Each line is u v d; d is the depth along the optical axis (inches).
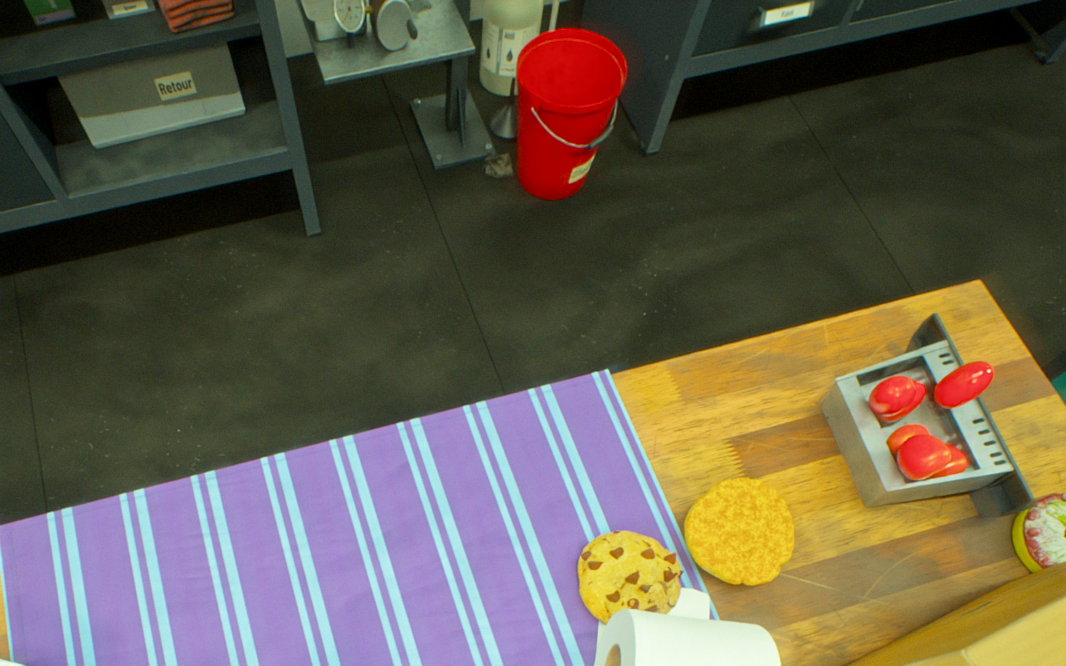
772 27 56.26
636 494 17.28
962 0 59.06
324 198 63.53
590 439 17.76
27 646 16.05
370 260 61.33
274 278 60.70
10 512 53.70
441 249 61.72
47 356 58.15
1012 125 66.48
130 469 54.86
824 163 64.95
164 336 58.79
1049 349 58.52
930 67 68.90
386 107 67.09
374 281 60.61
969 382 15.42
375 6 50.34
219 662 15.94
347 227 62.48
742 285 60.55
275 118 54.63
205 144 53.77
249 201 63.40
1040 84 68.19
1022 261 61.41
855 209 63.23
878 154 65.31
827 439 17.81
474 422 17.91
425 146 65.54
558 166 59.47
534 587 16.51
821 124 66.49
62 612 16.30
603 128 57.61
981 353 18.63
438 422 17.91
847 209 63.22
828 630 16.23
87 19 46.04
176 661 15.94
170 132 54.15
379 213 62.99
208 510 17.13
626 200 63.52
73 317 59.38
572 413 18.00
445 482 17.37
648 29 59.21
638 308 59.77
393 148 65.44
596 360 58.11
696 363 18.52
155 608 16.34
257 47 57.09
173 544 16.84
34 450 55.39
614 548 15.94
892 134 66.10
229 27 45.82
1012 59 69.26
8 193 50.45
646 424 17.94
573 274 60.89
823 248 61.83
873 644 16.12
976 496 17.08
